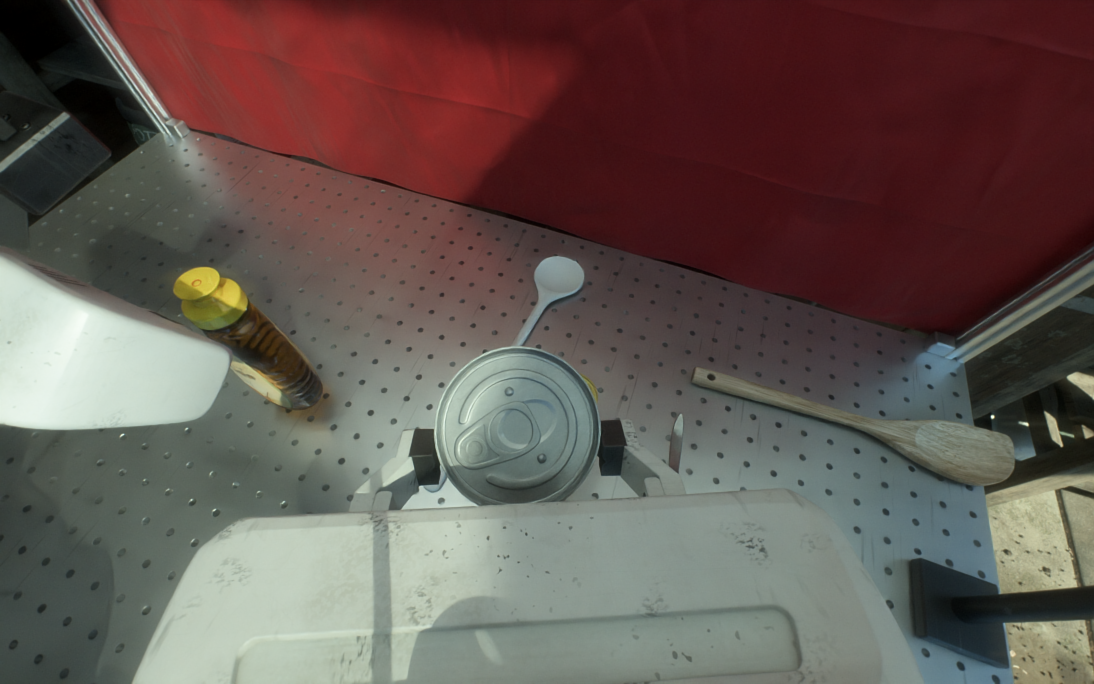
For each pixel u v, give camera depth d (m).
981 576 0.392
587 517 0.147
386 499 0.163
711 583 0.130
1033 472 0.933
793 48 0.348
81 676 0.333
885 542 0.407
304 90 0.541
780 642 0.120
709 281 0.549
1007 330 0.450
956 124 0.352
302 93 0.546
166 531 0.385
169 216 0.577
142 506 0.395
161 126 0.651
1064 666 0.960
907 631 0.365
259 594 0.129
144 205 0.586
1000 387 0.850
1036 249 0.406
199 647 0.118
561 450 0.191
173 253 0.545
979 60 0.319
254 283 0.525
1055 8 0.285
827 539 0.137
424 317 0.508
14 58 1.110
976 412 0.940
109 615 0.353
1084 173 0.351
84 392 0.173
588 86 0.423
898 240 0.439
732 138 0.419
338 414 0.445
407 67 0.471
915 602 0.373
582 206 0.540
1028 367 0.794
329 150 0.608
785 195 0.440
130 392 0.185
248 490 0.405
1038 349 0.758
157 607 0.357
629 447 0.184
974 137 0.353
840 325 0.522
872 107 0.358
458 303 0.520
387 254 0.555
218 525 0.389
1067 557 1.076
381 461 0.423
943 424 0.448
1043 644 0.981
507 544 0.140
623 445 0.185
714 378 0.468
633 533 0.143
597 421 0.191
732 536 0.141
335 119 0.562
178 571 0.370
